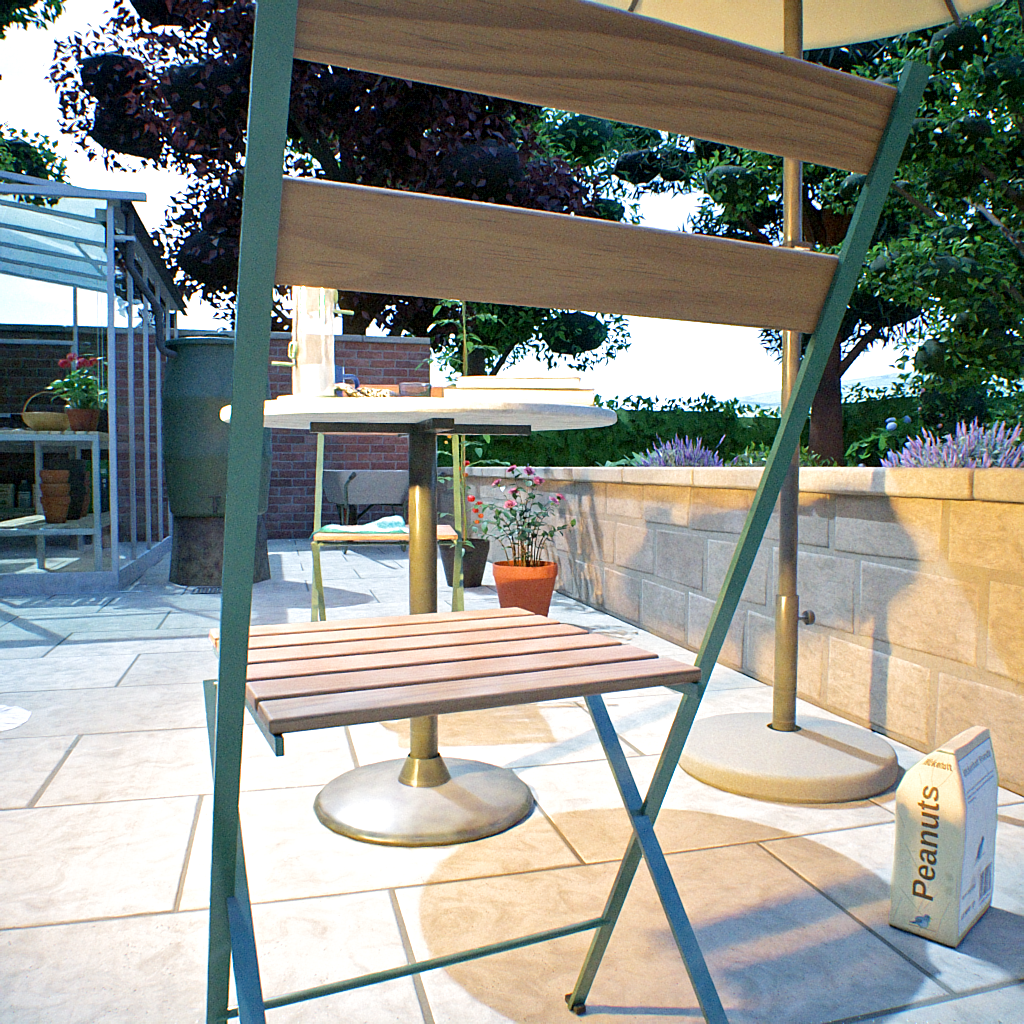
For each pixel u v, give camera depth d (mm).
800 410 650
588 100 477
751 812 1561
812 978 1042
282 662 745
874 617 2043
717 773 1670
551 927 1167
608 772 1773
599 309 546
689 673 722
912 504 1917
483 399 1252
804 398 646
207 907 1213
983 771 1154
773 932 1150
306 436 7537
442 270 493
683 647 3050
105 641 3077
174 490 4538
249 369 473
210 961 701
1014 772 1644
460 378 1418
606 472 3627
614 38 465
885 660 2007
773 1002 995
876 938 1131
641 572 3365
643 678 703
